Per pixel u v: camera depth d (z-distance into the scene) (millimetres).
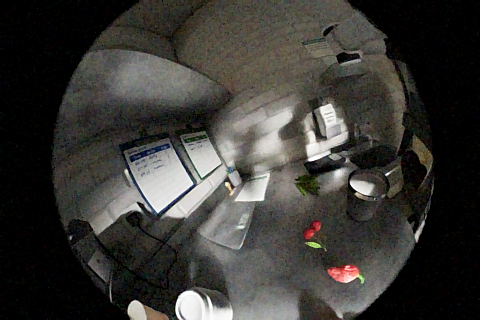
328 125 264
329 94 247
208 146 522
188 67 148
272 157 508
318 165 285
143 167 196
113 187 95
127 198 130
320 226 118
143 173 192
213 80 262
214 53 320
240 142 539
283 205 248
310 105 312
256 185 440
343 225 89
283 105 368
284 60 252
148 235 141
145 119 211
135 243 90
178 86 194
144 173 195
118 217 78
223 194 515
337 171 220
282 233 165
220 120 524
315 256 79
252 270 106
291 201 245
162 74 115
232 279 93
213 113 489
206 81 244
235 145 560
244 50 277
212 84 278
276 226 192
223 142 587
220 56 326
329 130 265
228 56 317
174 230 229
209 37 249
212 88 303
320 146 373
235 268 119
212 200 430
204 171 443
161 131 296
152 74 94
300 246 114
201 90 281
